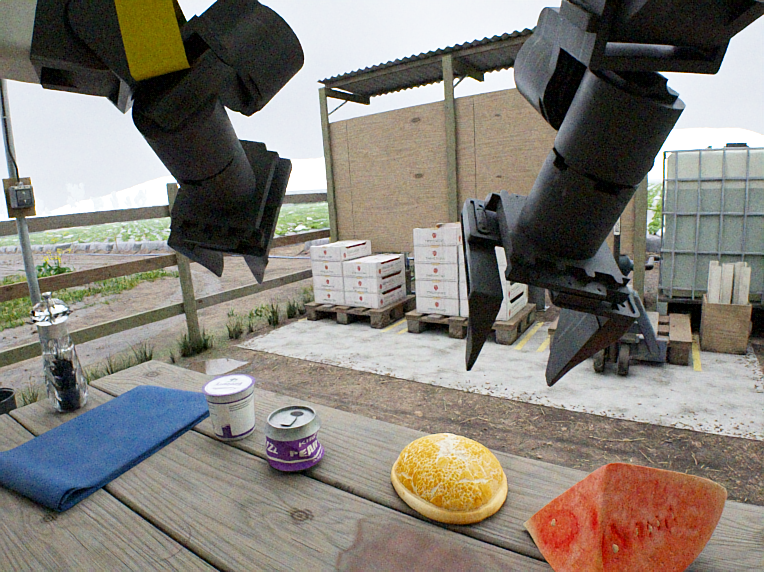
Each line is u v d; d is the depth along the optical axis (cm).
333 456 52.3
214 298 357.2
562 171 25.9
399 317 380.1
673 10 17.6
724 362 236.2
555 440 183.5
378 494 44.9
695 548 29.7
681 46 22.0
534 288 373.2
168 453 55.4
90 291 664.9
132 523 42.4
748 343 257.3
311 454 49.1
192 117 27.4
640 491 30.7
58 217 259.0
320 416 62.3
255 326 397.0
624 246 303.9
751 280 262.6
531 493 42.7
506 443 185.1
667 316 288.6
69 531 41.2
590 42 20.1
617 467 31.1
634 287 302.5
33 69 24.3
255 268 40.9
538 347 289.7
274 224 38.8
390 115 386.5
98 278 281.9
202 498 46.1
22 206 158.1
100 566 36.7
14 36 21.8
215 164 30.8
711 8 17.4
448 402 225.9
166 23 24.1
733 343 244.3
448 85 347.9
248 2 28.9
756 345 255.0
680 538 29.9
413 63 369.2
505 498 41.6
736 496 133.8
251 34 28.6
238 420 56.8
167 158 29.1
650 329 234.1
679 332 250.3
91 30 23.1
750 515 34.7
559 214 26.8
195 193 33.4
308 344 333.5
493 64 386.5
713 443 165.2
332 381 263.7
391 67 381.4
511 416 206.6
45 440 58.7
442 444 44.0
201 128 27.4
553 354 34.0
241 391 55.9
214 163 30.6
